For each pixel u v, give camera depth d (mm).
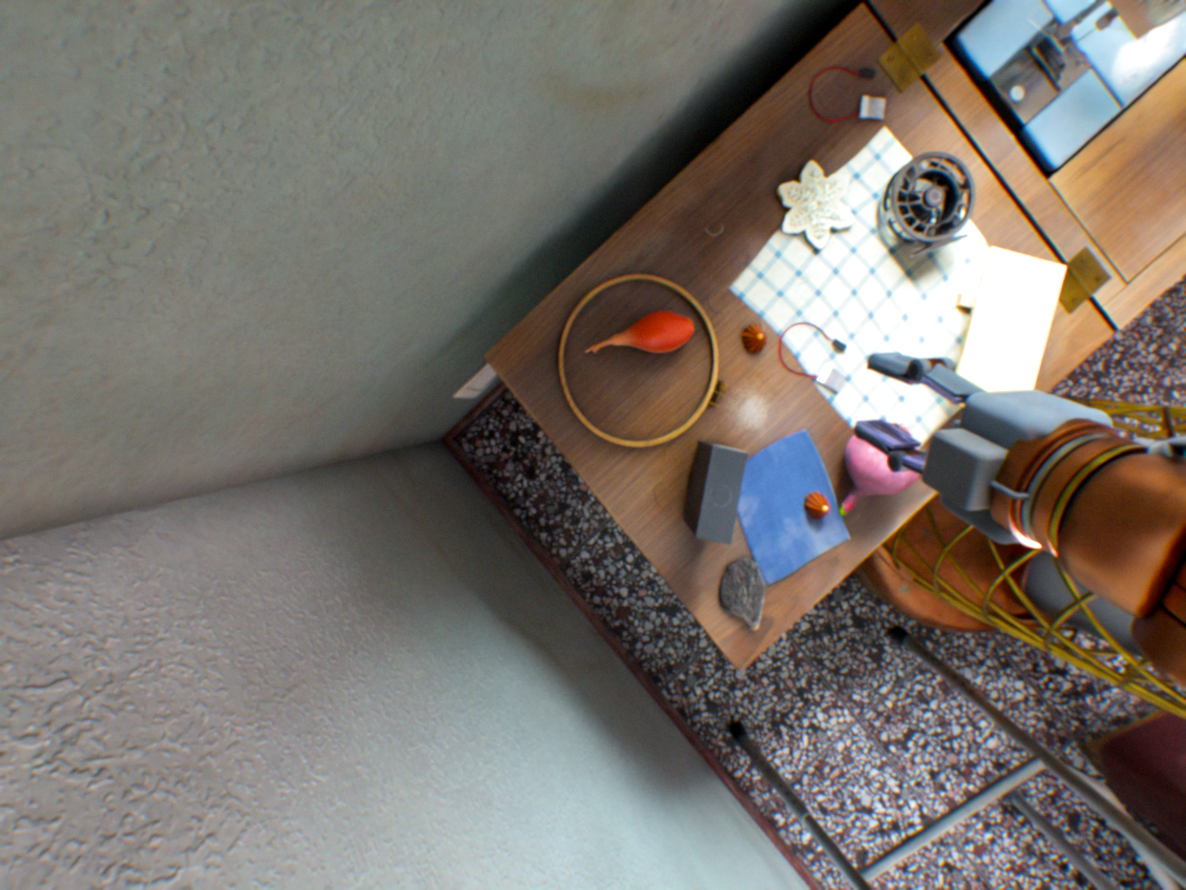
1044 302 548
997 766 1418
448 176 368
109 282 230
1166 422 766
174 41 175
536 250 660
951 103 600
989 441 303
